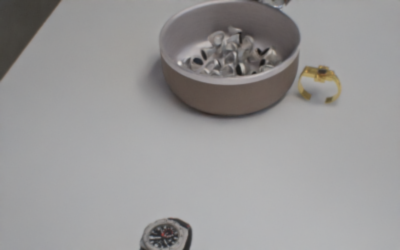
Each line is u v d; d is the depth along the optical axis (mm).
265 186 828
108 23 1135
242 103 892
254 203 808
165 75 939
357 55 1034
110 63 1045
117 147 895
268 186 828
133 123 931
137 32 1110
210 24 1038
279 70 882
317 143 884
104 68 1035
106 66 1039
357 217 783
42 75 1028
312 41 1068
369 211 789
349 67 1011
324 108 939
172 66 899
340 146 878
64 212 809
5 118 952
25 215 807
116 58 1054
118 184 842
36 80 1019
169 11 1156
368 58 1027
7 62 1468
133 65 1038
